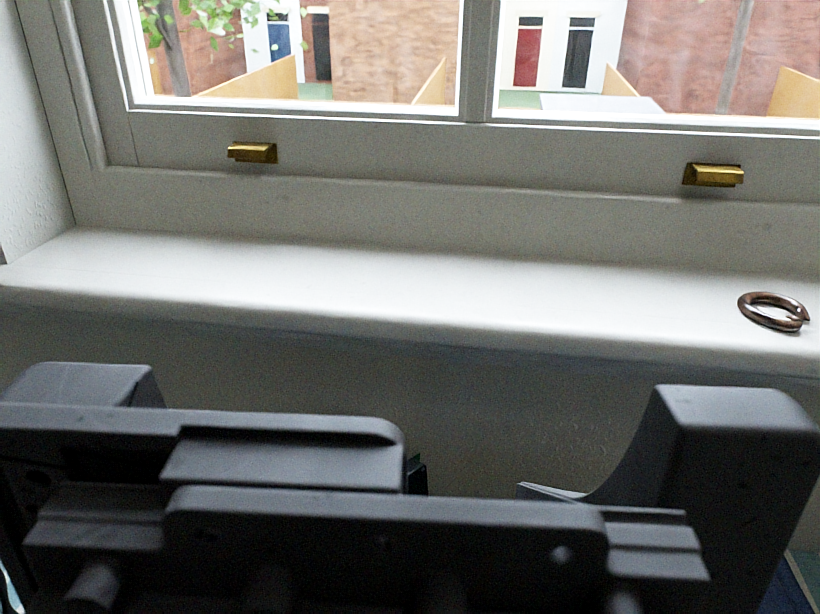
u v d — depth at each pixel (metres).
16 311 0.624
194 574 0.074
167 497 0.075
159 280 0.587
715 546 0.091
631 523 0.076
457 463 0.648
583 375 0.570
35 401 0.086
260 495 0.070
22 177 0.626
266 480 0.073
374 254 0.640
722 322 0.522
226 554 0.071
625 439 0.598
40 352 0.668
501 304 0.548
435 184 0.624
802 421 0.082
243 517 0.068
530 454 0.626
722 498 0.087
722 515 0.088
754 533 0.089
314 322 0.542
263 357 0.621
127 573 0.073
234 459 0.077
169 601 0.075
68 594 0.069
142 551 0.072
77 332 0.646
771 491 0.085
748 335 0.504
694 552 0.072
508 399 0.597
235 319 0.554
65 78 0.628
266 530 0.069
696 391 0.088
